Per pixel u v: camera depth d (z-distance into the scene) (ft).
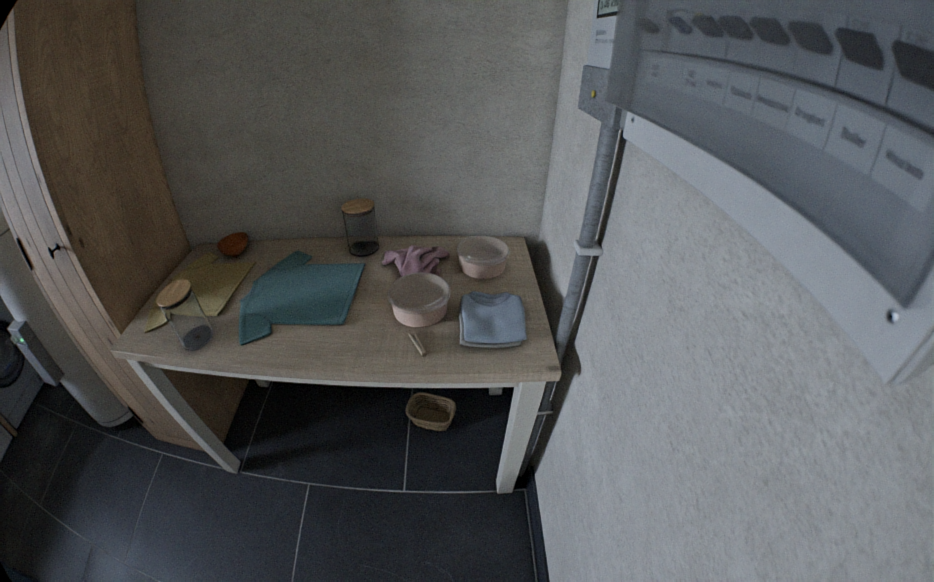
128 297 2.536
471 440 4.730
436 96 2.948
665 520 1.264
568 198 2.859
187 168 3.005
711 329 1.127
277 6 2.174
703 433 1.118
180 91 2.447
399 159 3.313
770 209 0.597
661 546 1.247
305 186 3.380
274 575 2.884
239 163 3.099
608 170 1.837
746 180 0.663
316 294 2.945
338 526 3.560
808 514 0.568
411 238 3.794
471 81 2.880
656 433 1.458
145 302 2.813
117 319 2.363
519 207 3.739
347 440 4.547
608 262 2.087
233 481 3.722
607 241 2.095
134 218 2.560
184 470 3.628
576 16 2.270
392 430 4.758
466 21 2.517
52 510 2.076
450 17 2.484
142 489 3.155
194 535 2.952
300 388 5.149
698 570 0.956
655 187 1.499
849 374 0.538
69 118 1.390
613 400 1.966
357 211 3.145
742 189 0.681
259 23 2.239
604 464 2.014
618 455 1.833
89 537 2.172
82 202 1.786
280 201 3.449
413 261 3.118
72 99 1.353
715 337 1.101
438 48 2.661
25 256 1.589
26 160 1.100
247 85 2.602
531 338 2.702
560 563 2.672
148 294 2.865
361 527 3.599
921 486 0.270
